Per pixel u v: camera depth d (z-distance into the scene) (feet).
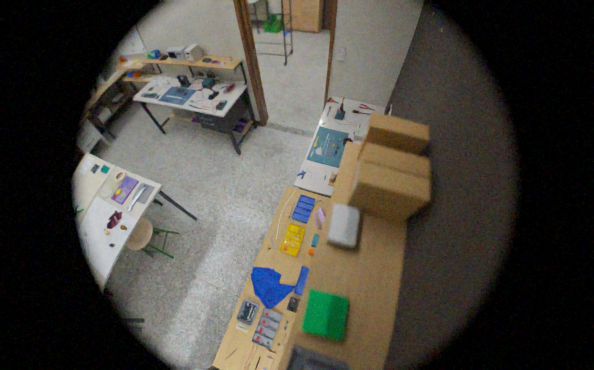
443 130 1.985
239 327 3.550
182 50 6.578
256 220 7.253
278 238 4.432
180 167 8.575
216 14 5.585
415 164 1.936
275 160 8.612
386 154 2.006
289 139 9.204
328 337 1.776
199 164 8.622
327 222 2.370
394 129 2.182
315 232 4.478
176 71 8.262
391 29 4.562
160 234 7.036
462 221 1.314
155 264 6.475
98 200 4.947
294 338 1.781
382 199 1.985
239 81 7.638
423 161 1.952
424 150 2.398
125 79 8.757
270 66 12.466
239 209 7.492
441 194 1.724
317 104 10.395
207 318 5.647
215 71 7.653
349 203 2.307
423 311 1.412
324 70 12.052
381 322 1.819
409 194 1.771
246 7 5.605
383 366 1.607
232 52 6.676
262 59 12.983
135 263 6.474
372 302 1.920
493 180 1.086
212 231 7.079
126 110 10.979
